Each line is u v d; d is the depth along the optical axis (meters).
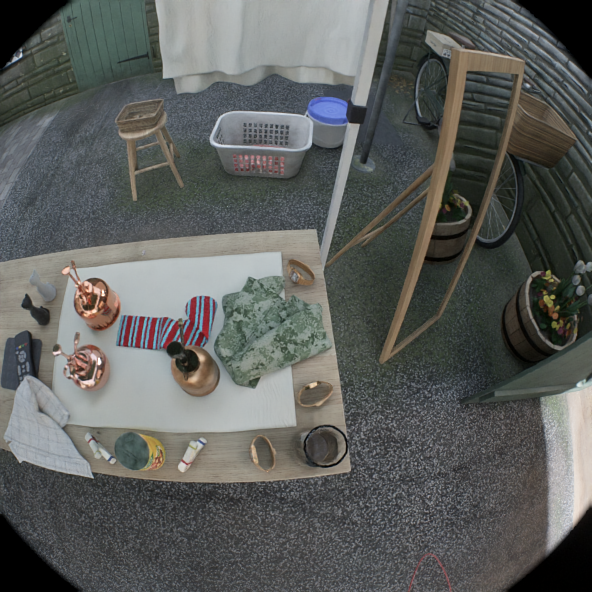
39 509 0.972
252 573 1.006
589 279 1.267
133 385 0.669
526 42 1.226
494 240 1.592
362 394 1.419
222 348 0.691
